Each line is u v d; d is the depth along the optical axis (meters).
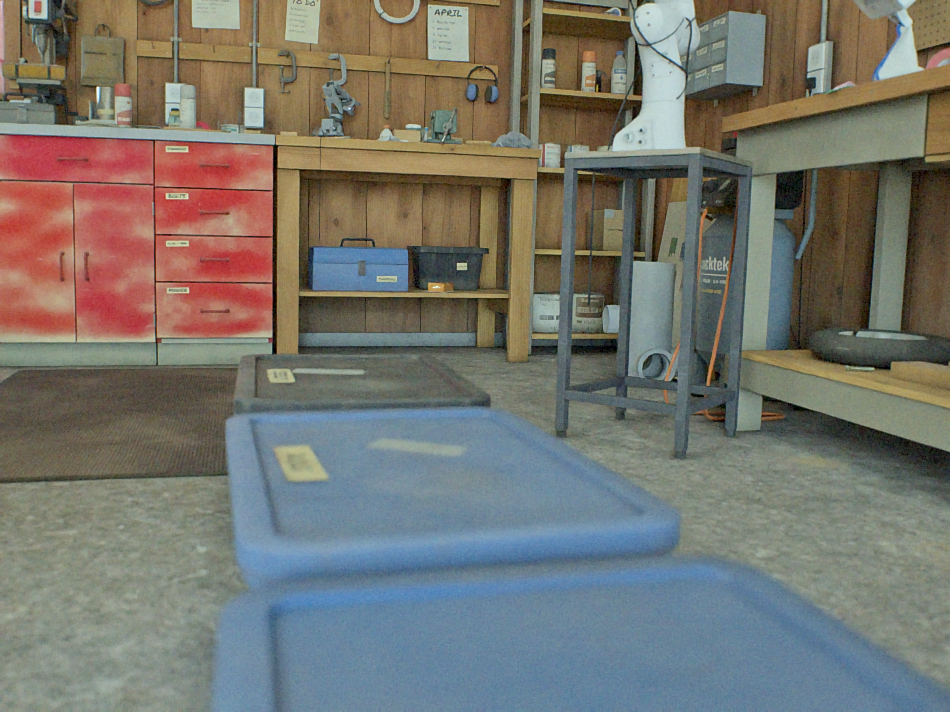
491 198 4.371
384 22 4.181
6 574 1.327
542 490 0.899
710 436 2.468
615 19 4.086
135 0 3.895
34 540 1.480
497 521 0.794
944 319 2.499
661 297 3.346
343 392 1.444
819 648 0.547
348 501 0.843
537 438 1.103
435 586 0.620
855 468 2.136
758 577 0.649
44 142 3.306
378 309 4.341
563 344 2.373
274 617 0.576
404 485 0.904
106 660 1.069
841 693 0.493
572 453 1.028
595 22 4.140
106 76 3.829
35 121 3.280
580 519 0.806
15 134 3.294
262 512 0.775
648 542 0.766
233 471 0.908
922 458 2.255
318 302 4.263
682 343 2.167
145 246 3.444
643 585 0.651
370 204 4.270
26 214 3.320
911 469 2.136
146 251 3.447
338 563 0.688
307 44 4.106
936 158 1.794
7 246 3.317
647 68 2.304
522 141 3.792
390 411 1.252
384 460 1.004
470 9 4.276
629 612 0.602
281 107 4.112
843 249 2.932
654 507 0.821
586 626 0.578
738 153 2.514
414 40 4.227
